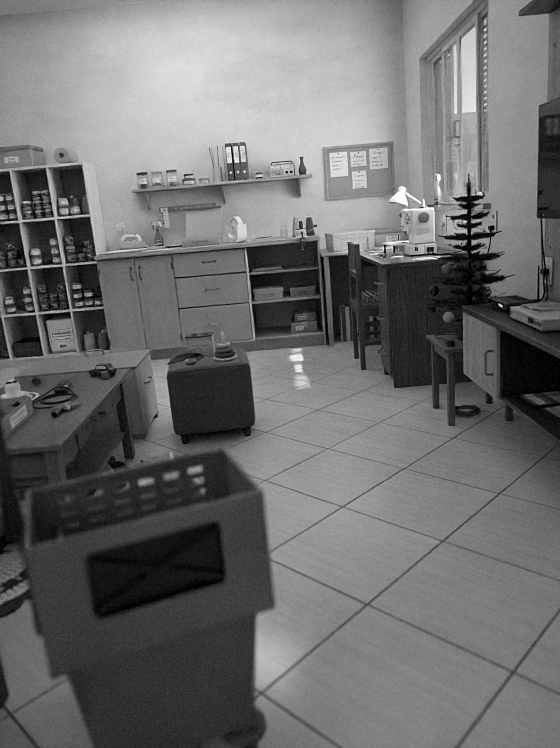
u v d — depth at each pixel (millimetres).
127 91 5083
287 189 5295
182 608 1023
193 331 5020
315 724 1327
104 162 5216
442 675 1433
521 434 2833
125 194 5283
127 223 5342
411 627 1605
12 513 965
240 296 4956
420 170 4844
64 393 2525
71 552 934
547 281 2657
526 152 2861
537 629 1557
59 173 5175
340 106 5139
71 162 5018
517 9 2825
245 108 5130
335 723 1325
